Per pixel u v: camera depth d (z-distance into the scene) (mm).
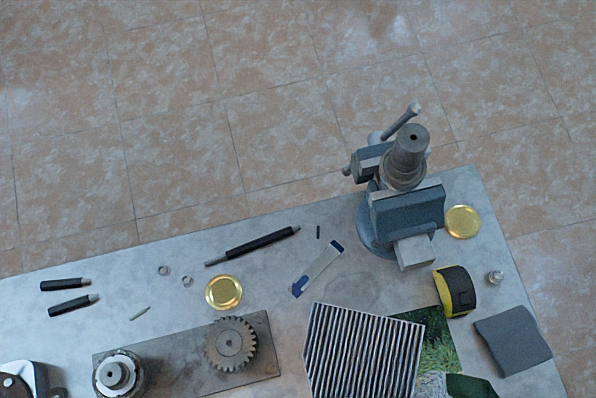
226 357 942
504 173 2138
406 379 1017
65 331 1100
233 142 2200
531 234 2059
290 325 1095
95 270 1138
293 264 1134
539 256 2032
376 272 1126
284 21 2378
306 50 2330
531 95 2243
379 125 2213
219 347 948
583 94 2240
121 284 1127
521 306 1085
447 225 1145
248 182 2144
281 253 1142
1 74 2315
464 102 2239
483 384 1053
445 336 1080
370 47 2329
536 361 1056
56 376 1073
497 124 2205
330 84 2276
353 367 1031
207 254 1144
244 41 2349
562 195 2105
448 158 2162
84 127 2231
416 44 2330
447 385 1049
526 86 2256
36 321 1107
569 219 2075
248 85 2281
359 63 2305
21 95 2282
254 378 1043
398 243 1049
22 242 2082
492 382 1056
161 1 2420
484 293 1109
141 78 2300
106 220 2104
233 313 1105
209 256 1143
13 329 1103
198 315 1105
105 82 2296
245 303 1110
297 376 1064
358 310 1043
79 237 2084
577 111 2216
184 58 2327
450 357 1068
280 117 2232
